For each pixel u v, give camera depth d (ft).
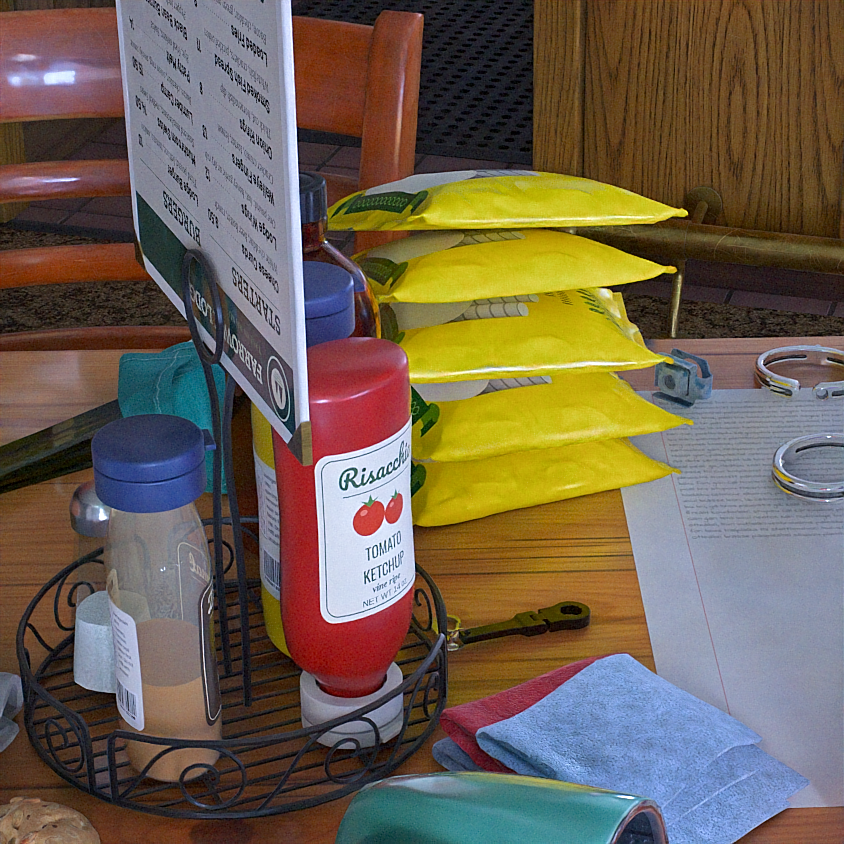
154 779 3.250
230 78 2.831
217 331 3.068
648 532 3.911
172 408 4.066
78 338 5.952
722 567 3.805
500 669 3.518
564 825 2.679
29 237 11.607
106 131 13.103
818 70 10.460
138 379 4.237
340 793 3.196
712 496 4.031
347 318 3.284
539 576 3.776
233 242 2.963
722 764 3.200
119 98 5.836
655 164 10.888
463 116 13.297
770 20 10.413
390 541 3.159
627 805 2.707
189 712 3.152
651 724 3.238
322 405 2.997
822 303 10.929
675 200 10.945
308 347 3.125
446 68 14.150
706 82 10.631
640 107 10.776
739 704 3.434
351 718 3.152
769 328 10.649
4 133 11.617
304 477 3.049
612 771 3.140
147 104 3.233
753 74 10.552
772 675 3.507
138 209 3.404
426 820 2.744
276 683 3.478
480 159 12.714
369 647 3.204
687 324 10.683
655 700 3.297
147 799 3.207
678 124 10.764
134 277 5.933
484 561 3.819
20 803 3.062
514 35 14.771
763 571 3.794
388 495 3.123
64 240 11.574
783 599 3.713
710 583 3.757
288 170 2.682
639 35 10.614
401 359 3.094
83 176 5.865
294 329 2.783
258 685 3.472
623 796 2.734
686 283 11.108
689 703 3.332
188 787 3.233
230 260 2.993
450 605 3.689
